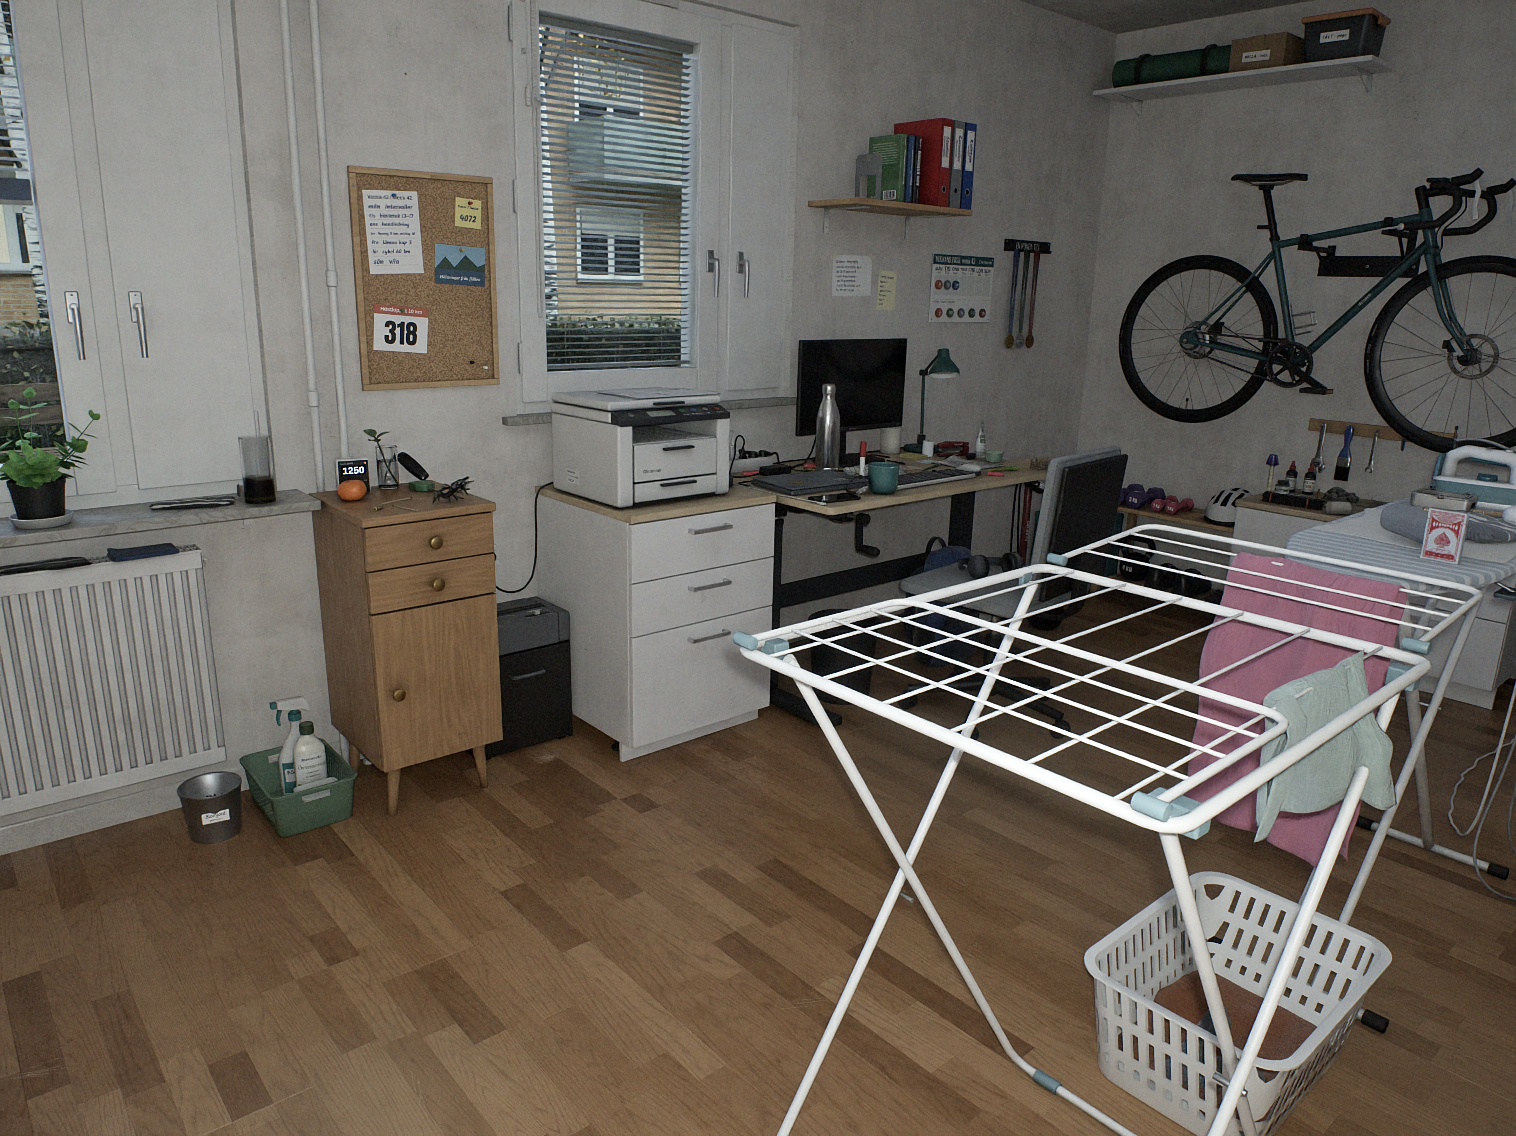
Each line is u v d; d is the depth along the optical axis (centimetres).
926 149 366.1
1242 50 395.1
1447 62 361.5
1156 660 388.7
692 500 294.1
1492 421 369.1
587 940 214.3
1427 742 319.0
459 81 271.3
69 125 219.6
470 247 282.0
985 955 212.0
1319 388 380.4
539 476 313.1
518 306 299.8
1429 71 366.3
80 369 231.0
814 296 370.3
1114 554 493.8
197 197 238.9
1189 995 191.6
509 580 314.0
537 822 261.5
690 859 246.1
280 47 241.7
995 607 300.2
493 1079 175.4
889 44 367.7
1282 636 150.9
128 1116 164.3
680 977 203.4
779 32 338.9
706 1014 193.0
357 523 237.8
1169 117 442.9
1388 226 360.1
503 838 253.5
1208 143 431.9
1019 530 486.7
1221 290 437.9
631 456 277.1
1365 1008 196.5
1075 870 244.4
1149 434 473.7
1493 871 242.3
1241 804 159.3
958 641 372.9
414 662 252.0
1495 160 355.5
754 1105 171.2
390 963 205.2
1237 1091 110.2
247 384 255.1
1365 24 361.7
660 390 303.8
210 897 225.3
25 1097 167.1
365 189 260.7
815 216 362.5
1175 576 458.1
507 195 287.1
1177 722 331.6
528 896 229.4
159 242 235.8
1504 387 364.6
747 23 330.0
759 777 288.7
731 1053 183.0
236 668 266.5
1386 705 116.3
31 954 203.5
